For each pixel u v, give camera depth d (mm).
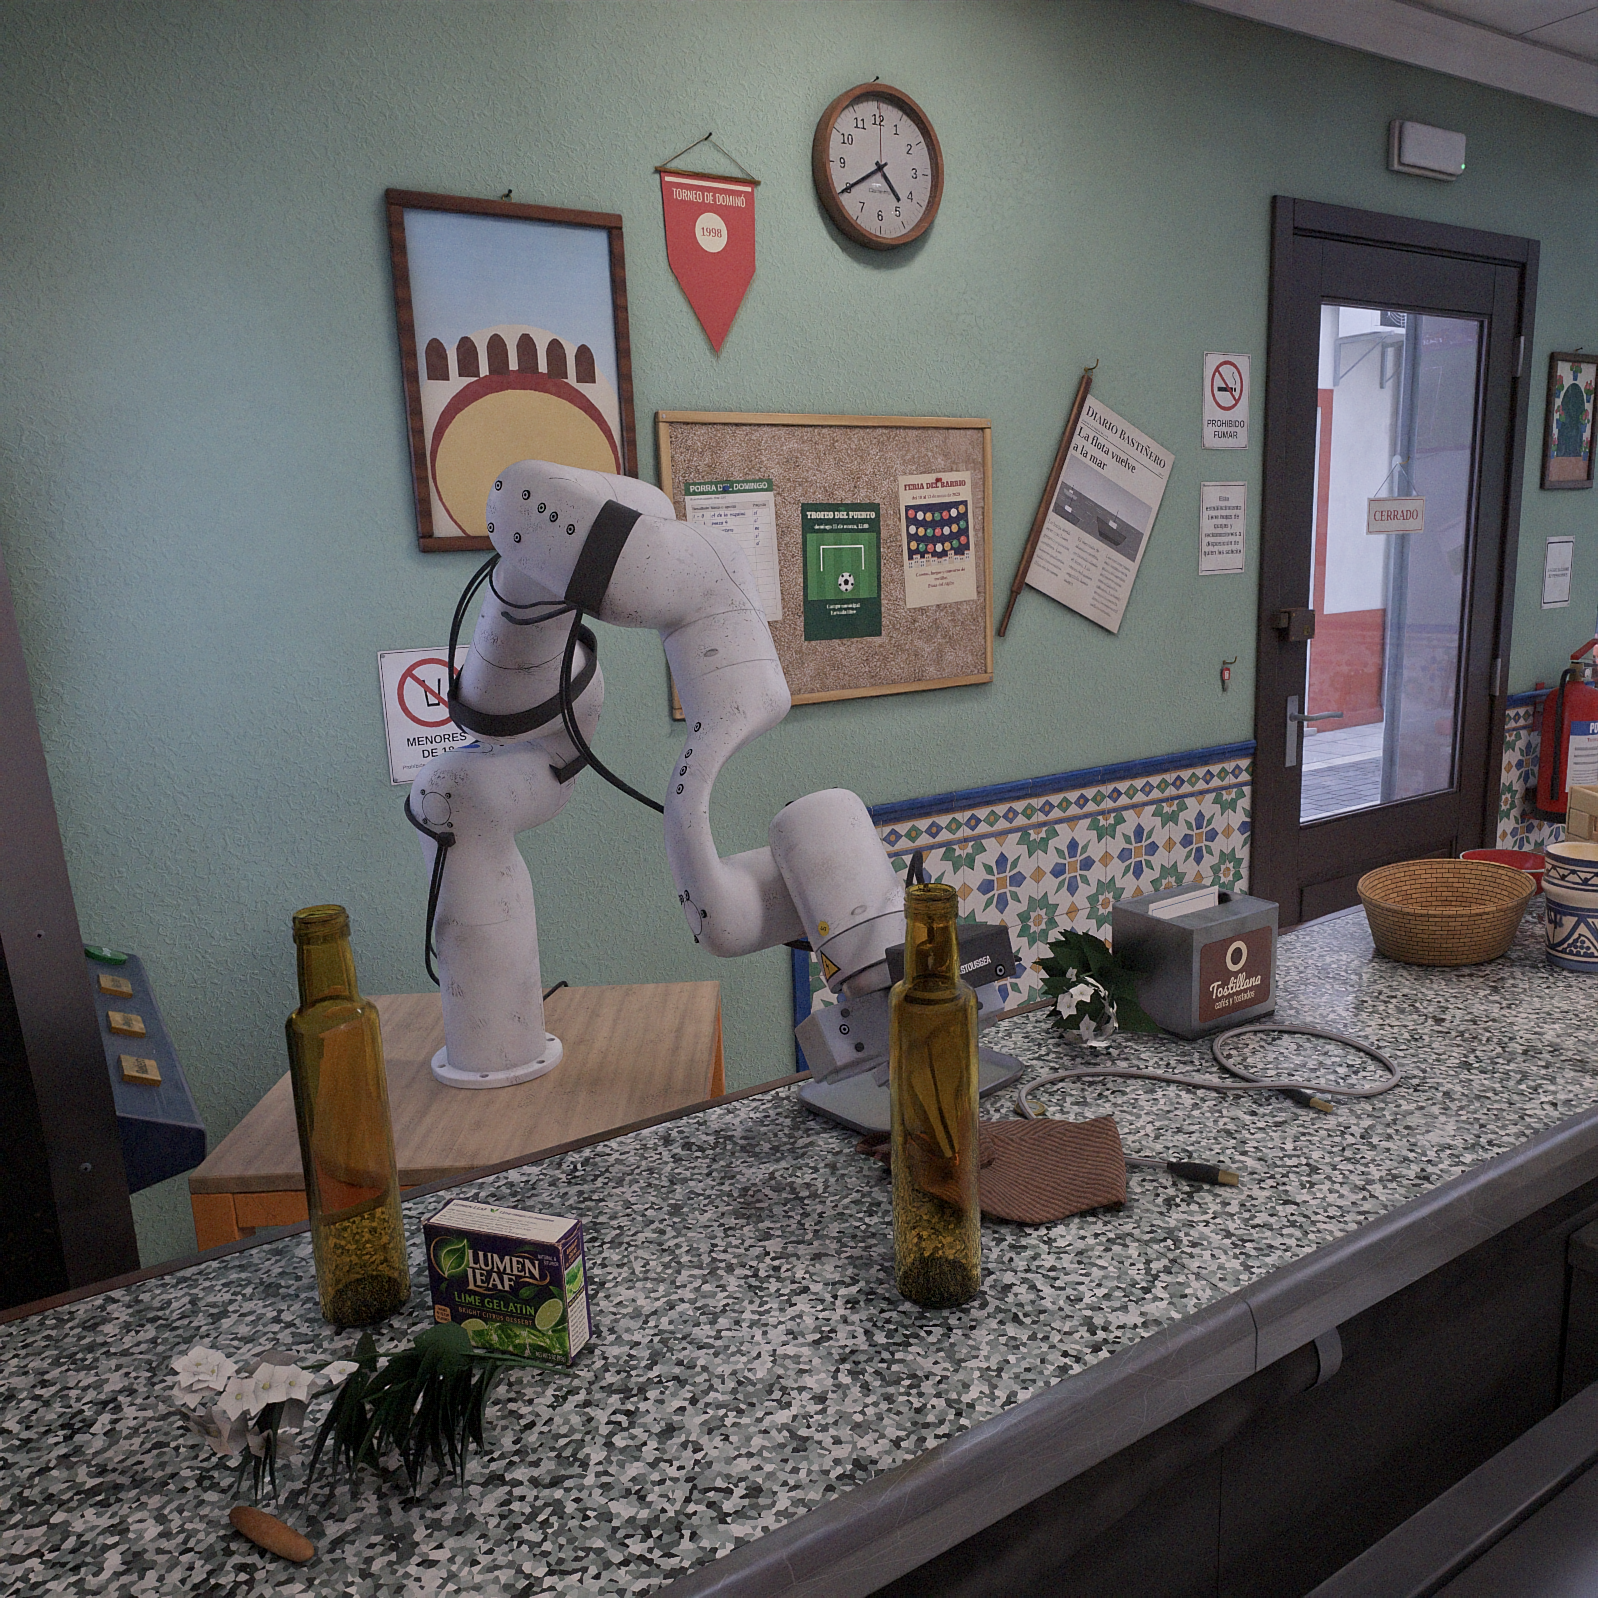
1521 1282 1075
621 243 1936
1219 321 2682
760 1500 571
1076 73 2379
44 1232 1069
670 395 2033
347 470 1785
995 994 870
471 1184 869
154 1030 1369
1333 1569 977
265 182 1676
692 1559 539
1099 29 2393
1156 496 2644
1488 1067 990
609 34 1893
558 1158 901
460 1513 570
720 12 1982
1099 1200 797
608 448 1984
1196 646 2795
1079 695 2624
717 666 947
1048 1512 690
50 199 1553
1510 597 3421
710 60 1985
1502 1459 870
